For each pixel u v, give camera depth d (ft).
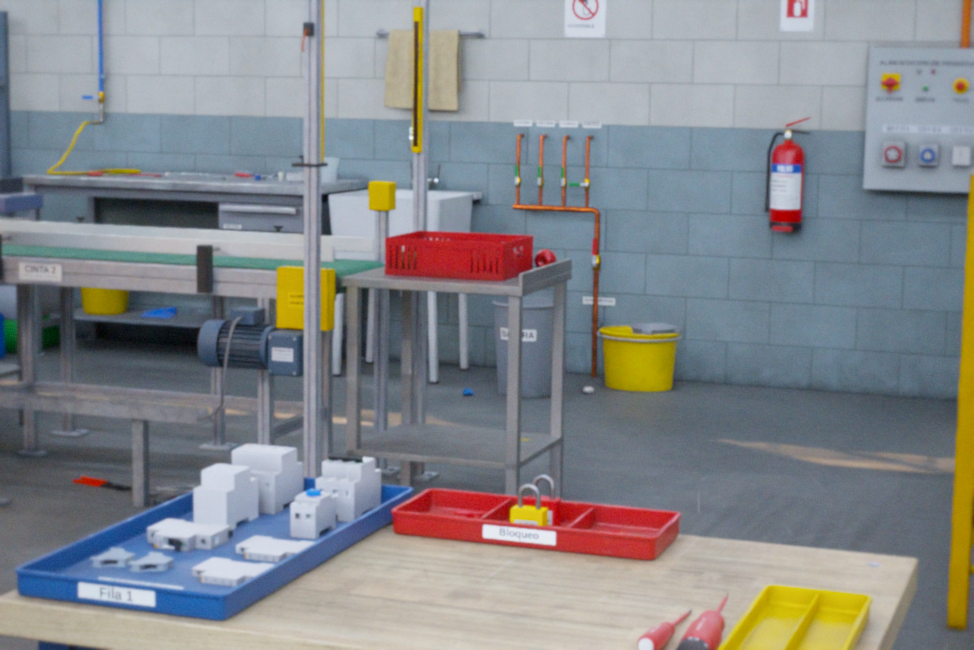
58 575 6.244
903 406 26.271
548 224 28.590
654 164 27.892
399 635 5.948
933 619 15.951
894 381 27.070
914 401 26.690
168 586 6.283
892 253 26.844
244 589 6.181
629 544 6.905
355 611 6.205
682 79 27.579
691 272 27.908
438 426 20.247
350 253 27.700
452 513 7.546
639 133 27.910
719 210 27.640
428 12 20.501
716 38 27.326
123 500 19.894
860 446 23.380
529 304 27.193
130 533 7.032
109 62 30.874
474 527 7.113
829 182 27.026
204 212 30.620
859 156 26.829
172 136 30.644
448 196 28.675
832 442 23.610
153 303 31.173
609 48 27.902
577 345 28.680
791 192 26.702
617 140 28.042
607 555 6.943
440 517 7.150
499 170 28.753
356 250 20.087
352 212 27.562
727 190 27.559
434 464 21.943
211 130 30.382
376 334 21.204
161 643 6.087
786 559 6.952
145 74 30.670
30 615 6.251
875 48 26.045
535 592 6.462
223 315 22.472
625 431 24.138
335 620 6.100
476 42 28.615
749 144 27.358
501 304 26.380
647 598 6.409
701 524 19.203
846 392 27.333
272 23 29.760
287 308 18.700
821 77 26.872
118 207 31.169
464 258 18.607
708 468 21.941
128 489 20.415
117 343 31.166
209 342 18.672
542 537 7.020
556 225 28.548
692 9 27.393
